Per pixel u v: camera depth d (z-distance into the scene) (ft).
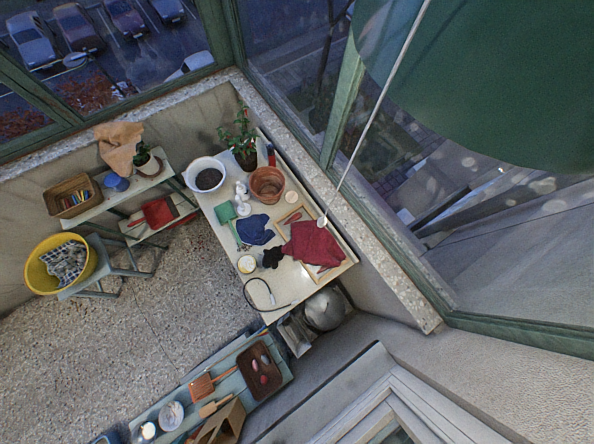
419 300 2.438
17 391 4.828
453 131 0.344
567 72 0.267
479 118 0.322
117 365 5.002
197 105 3.765
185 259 5.826
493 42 0.283
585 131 0.294
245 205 3.369
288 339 4.662
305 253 3.072
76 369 4.972
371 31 0.395
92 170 3.646
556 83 0.275
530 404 1.236
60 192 3.485
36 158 3.047
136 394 4.818
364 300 4.143
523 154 0.324
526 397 1.280
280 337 5.209
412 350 2.384
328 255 3.069
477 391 1.501
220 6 2.937
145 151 3.405
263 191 3.593
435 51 0.322
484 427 1.417
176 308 5.416
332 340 4.319
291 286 3.107
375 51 0.389
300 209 3.508
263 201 3.310
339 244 3.317
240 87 3.518
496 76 0.294
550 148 0.313
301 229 3.251
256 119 3.866
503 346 1.697
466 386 1.587
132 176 3.701
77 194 3.514
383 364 2.618
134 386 4.868
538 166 0.330
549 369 1.339
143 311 5.389
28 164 3.014
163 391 4.839
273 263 2.822
